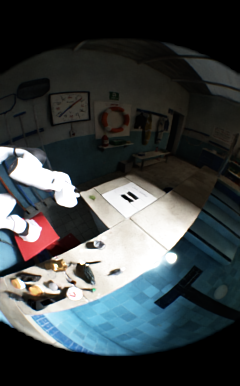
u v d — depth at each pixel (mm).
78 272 334
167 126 2299
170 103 1733
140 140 2272
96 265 369
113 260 392
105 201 663
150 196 708
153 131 2274
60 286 253
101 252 420
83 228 1368
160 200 680
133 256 408
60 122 1029
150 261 385
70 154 1563
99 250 427
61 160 1533
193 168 3018
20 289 171
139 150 2508
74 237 1240
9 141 696
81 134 1415
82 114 1113
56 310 145
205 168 1194
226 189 973
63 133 1224
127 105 1358
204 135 2507
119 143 1782
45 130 1012
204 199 695
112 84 862
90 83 712
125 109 1417
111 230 512
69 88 653
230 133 1635
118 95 1109
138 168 2702
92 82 707
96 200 668
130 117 1619
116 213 594
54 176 312
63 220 1445
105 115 1268
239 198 831
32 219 645
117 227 526
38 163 317
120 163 2362
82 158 1765
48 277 284
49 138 1144
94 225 1416
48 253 1019
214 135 2187
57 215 1507
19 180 229
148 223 545
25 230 452
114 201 666
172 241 457
